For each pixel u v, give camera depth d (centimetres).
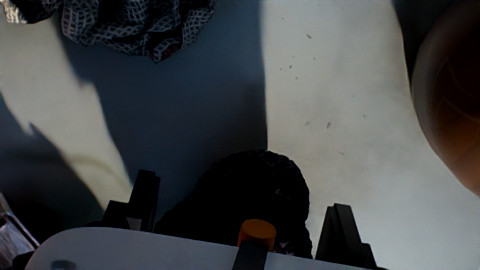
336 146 30.1
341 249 23.4
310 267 19.0
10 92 27.8
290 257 19.3
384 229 30.7
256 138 29.5
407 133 30.6
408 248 31.0
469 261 31.5
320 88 29.8
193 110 29.0
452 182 31.1
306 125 29.8
